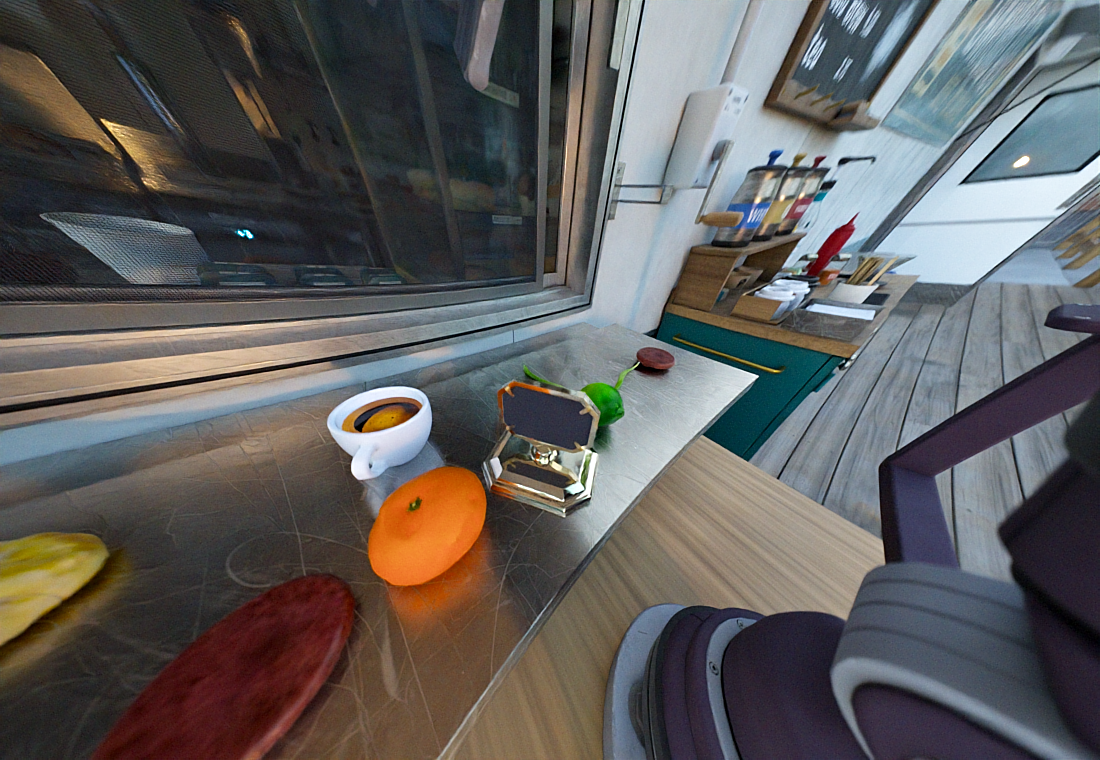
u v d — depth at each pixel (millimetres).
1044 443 1976
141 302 284
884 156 1885
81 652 180
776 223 934
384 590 189
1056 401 291
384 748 150
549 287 597
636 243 692
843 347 728
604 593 334
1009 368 2724
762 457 1627
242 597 190
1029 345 3110
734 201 818
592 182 486
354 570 197
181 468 256
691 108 584
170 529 221
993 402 307
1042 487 91
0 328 263
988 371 2667
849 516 1401
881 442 1843
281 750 151
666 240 781
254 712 147
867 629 118
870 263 806
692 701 186
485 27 162
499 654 169
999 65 2373
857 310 798
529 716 270
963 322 3589
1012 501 1603
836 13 777
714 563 376
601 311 729
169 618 186
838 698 123
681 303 947
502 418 246
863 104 1030
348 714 156
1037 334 3343
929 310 3930
